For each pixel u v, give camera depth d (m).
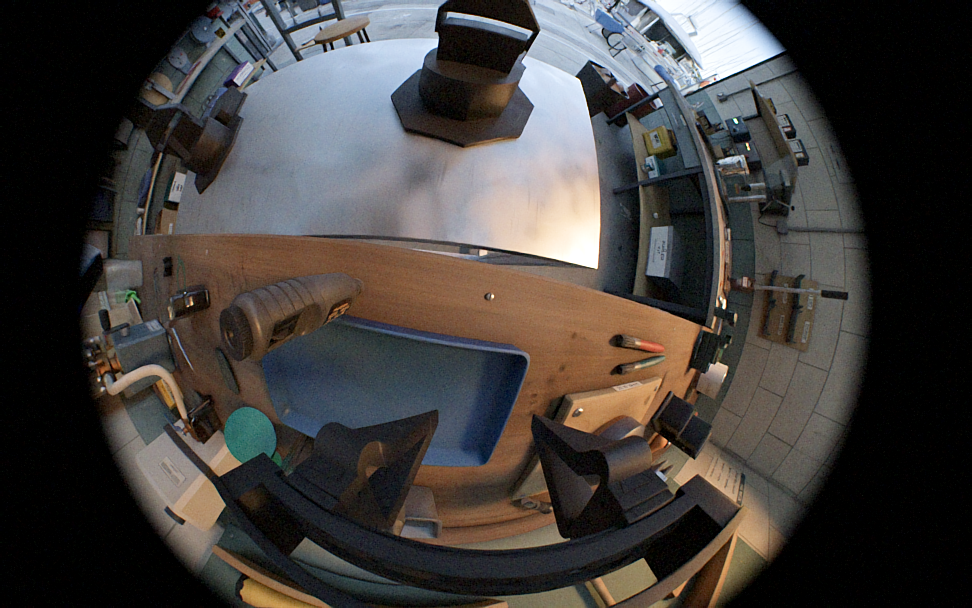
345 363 0.164
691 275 0.880
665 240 0.848
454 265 0.176
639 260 0.986
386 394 0.177
